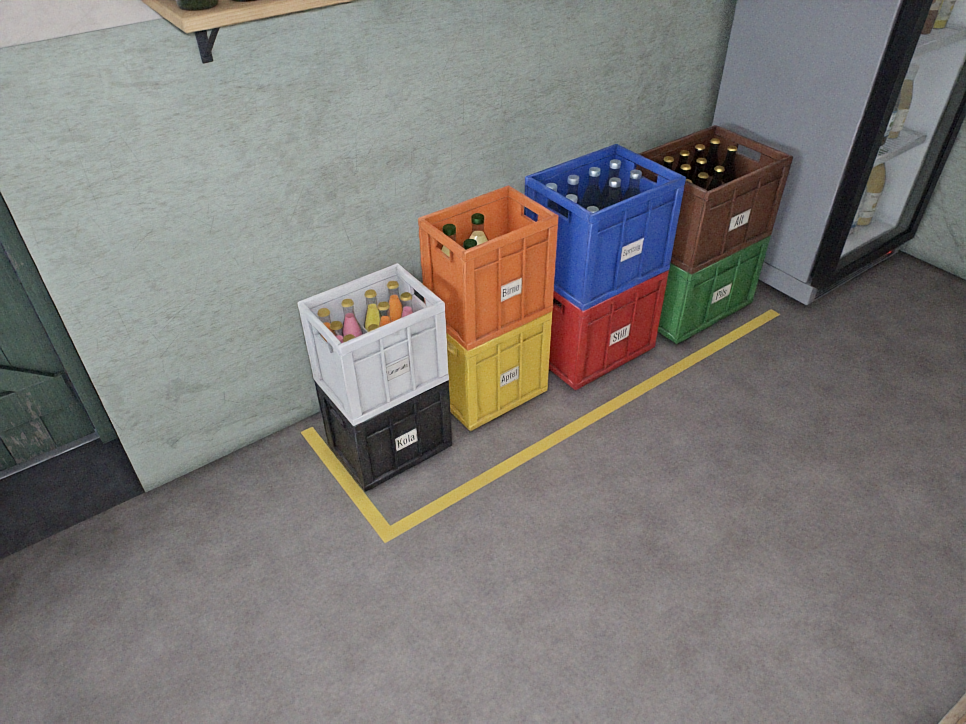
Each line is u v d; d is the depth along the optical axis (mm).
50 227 1571
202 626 1779
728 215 2332
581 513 2023
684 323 2513
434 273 2039
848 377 2434
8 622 1792
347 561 1914
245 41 1609
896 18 2072
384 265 2180
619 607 1805
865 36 2148
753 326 2646
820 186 2454
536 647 1729
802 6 2263
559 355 2396
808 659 1700
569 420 2296
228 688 1662
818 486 2086
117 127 1546
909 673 1672
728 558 1909
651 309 2420
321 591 1848
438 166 2107
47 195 1535
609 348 2392
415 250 2222
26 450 2159
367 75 1825
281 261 1960
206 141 1673
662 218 2185
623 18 2231
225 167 1732
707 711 1612
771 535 1962
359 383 1845
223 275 1879
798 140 2453
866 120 2242
